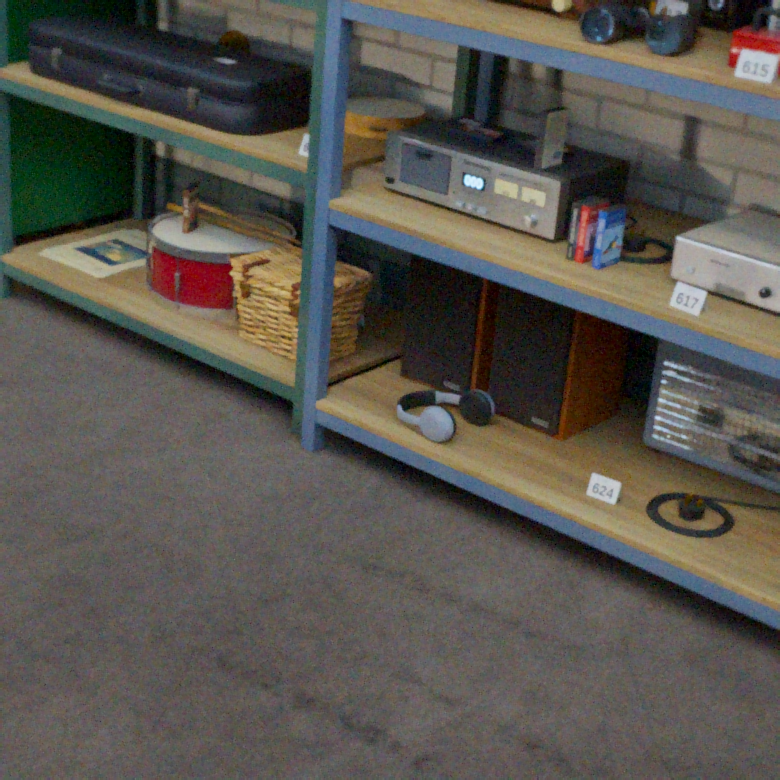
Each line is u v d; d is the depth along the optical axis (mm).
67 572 2645
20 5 3662
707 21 2712
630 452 3003
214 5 3765
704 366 2873
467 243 2749
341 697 2371
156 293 3539
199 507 2900
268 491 2982
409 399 3097
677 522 2746
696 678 2497
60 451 3068
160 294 3530
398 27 2699
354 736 2282
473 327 3082
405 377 3255
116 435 3156
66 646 2437
